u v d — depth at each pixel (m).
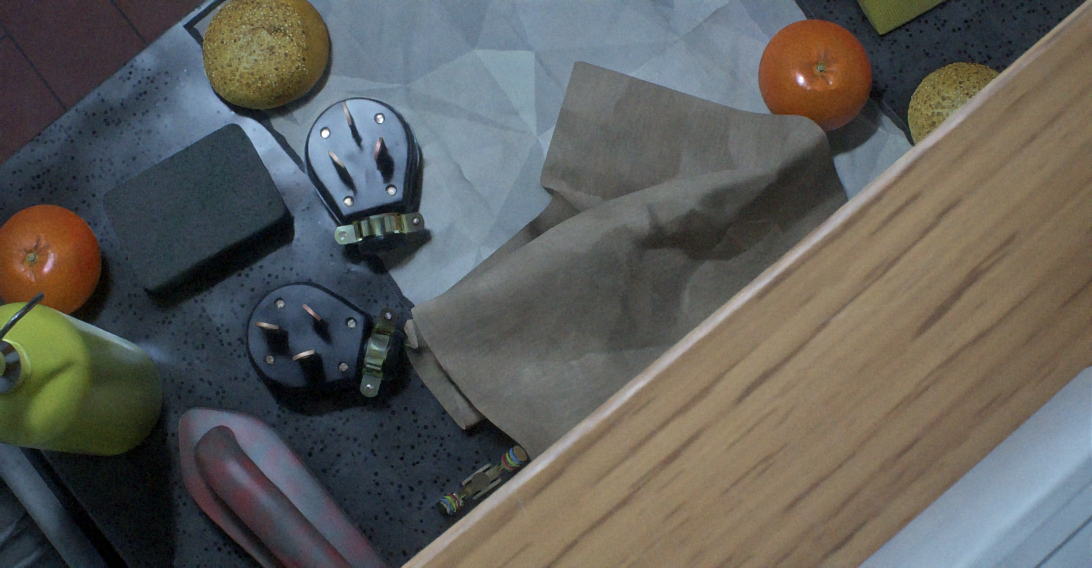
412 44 1.100
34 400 0.861
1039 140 0.261
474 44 1.100
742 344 0.257
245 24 1.063
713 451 0.256
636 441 0.256
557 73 1.097
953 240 0.259
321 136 1.058
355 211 1.050
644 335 1.066
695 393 0.257
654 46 1.099
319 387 1.053
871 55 1.100
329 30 1.100
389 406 1.076
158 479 1.071
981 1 1.104
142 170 1.092
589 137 1.083
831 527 0.255
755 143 1.082
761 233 1.061
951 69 1.074
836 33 1.056
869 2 1.094
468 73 1.098
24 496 1.095
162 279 1.052
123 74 1.099
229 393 1.077
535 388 1.061
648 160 1.083
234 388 1.077
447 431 1.074
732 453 0.256
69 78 1.996
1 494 1.219
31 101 1.993
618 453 0.256
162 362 1.079
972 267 0.259
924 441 0.256
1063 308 0.258
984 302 0.258
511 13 1.101
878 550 0.253
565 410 1.067
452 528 0.256
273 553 1.030
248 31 1.063
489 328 1.049
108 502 1.069
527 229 1.079
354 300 1.083
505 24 1.101
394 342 1.047
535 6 1.102
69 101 1.993
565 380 1.065
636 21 1.101
